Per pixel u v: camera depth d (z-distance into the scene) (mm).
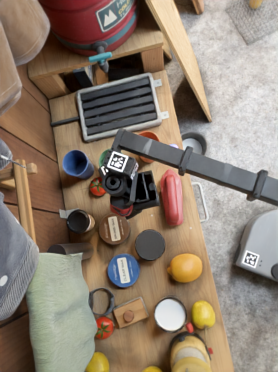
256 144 1596
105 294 903
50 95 998
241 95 1644
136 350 869
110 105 960
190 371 655
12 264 393
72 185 964
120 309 866
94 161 966
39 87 940
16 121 744
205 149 1579
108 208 938
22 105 800
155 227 911
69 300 579
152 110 959
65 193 964
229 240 1547
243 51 1677
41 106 942
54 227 844
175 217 829
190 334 783
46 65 879
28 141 790
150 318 876
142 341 870
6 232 362
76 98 1005
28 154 773
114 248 918
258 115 1616
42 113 938
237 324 1487
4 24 472
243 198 1567
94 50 815
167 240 901
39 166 828
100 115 980
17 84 485
